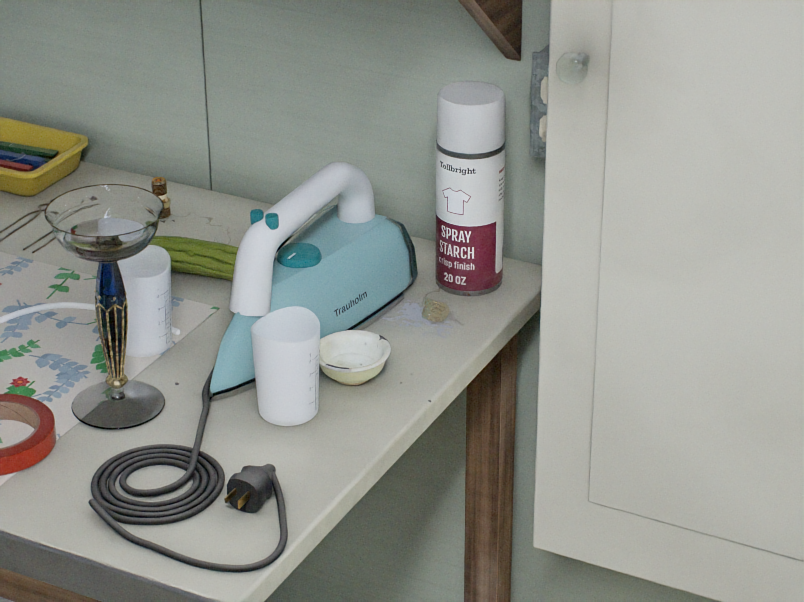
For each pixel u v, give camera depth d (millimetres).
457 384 1782
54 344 1829
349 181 1838
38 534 1562
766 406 1738
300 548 1558
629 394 1801
